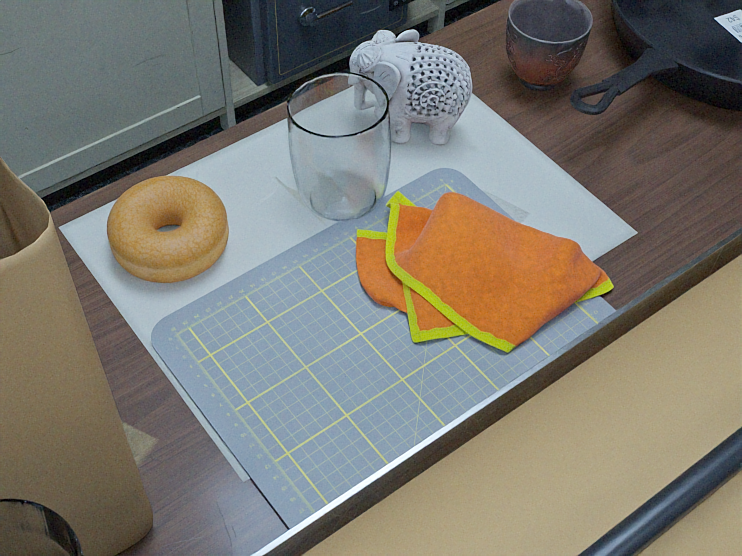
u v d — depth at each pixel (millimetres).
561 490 429
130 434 689
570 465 440
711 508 423
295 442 683
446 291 743
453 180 841
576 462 440
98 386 501
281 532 646
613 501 423
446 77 812
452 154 865
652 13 987
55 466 526
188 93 2074
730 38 965
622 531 391
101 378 501
